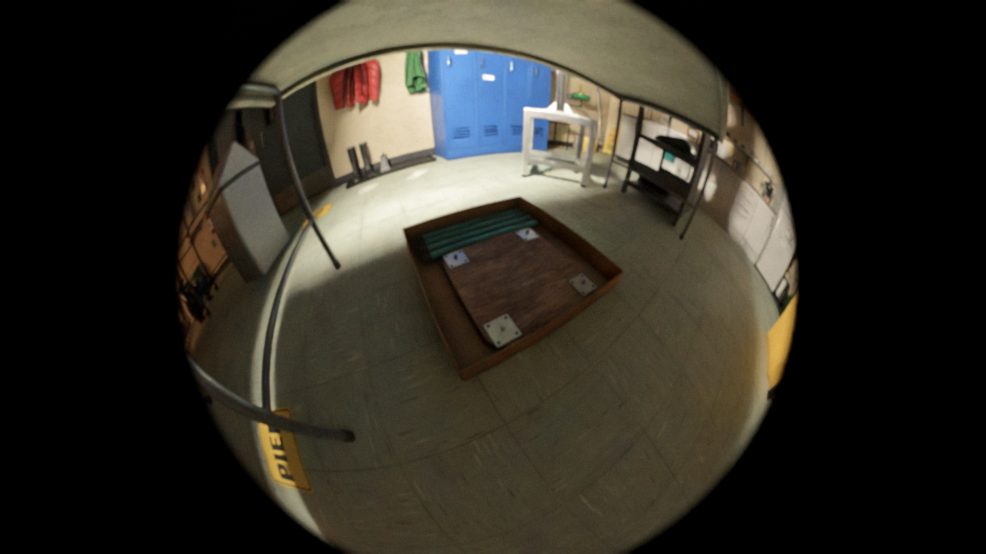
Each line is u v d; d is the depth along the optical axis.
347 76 0.662
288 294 0.492
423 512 0.137
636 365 0.333
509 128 1.560
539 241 0.603
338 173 1.399
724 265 0.576
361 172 1.543
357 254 0.634
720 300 0.408
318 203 1.207
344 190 1.310
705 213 1.294
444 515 0.138
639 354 0.350
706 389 0.212
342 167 1.385
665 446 0.166
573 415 0.284
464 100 1.188
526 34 0.213
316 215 1.000
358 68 0.665
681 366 0.295
